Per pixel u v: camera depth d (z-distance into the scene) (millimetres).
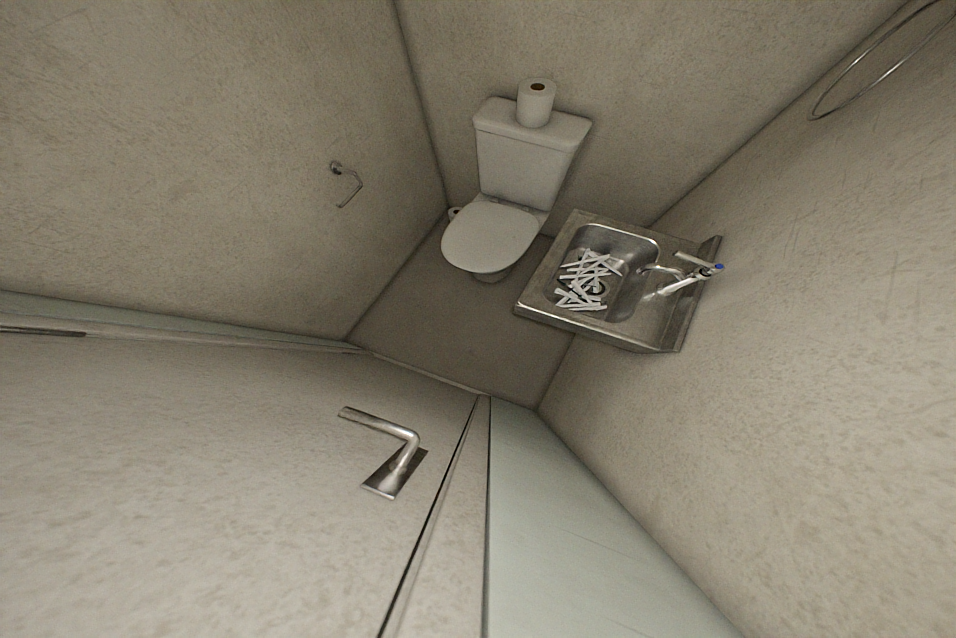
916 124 332
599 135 891
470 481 341
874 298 272
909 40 415
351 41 682
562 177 949
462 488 318
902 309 248
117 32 396
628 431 529
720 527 287
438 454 421
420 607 161
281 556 173
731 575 256
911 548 177
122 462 201
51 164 405
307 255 911
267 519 196
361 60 729
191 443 248
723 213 657
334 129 764
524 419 941
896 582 175
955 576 159
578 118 832
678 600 243
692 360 471
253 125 596
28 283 443
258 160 639
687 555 303
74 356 330
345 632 144
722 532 283
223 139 564
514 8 653
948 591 158
